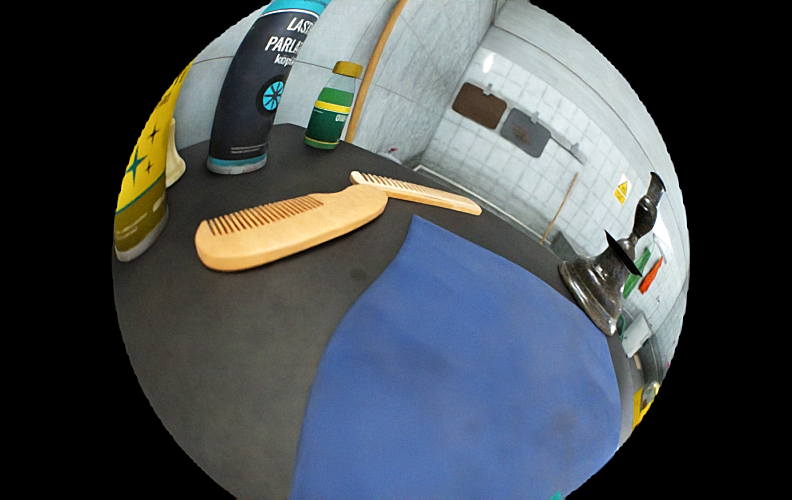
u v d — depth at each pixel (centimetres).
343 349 8.9
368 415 7.2
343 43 30.2
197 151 15.7
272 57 9.9
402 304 12.2
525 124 179.2
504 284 18.1
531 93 160.6
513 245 26.4
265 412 5.7
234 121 12.1
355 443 6.1
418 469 5.9
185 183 11.7
